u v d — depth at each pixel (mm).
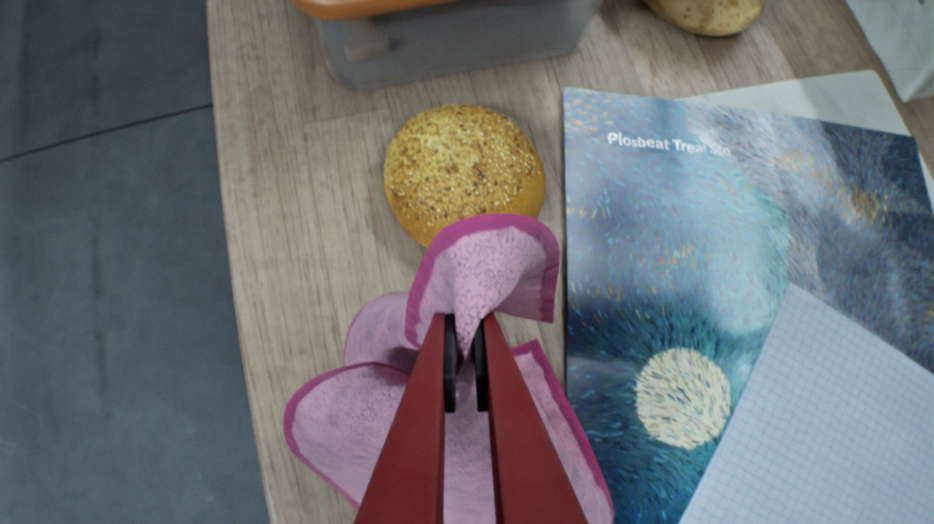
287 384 340
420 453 105
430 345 147
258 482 1159
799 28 422
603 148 383
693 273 363
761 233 373
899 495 332
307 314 351
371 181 374
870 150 395
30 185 1305
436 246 167
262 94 388
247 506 1146
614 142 385
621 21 414
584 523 86
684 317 356
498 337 151
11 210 1287
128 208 1297
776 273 365
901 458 338
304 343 347
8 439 1154
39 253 1262
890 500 331
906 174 391
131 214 1293
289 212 367
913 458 338
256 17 404
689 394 344
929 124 406
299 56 396
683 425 340
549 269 203
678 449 337
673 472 334
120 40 1416
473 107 359
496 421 114
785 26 421
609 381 345
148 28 1426
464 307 157
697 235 370
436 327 158
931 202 386
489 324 159
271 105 386
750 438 338
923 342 357
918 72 390
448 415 173
